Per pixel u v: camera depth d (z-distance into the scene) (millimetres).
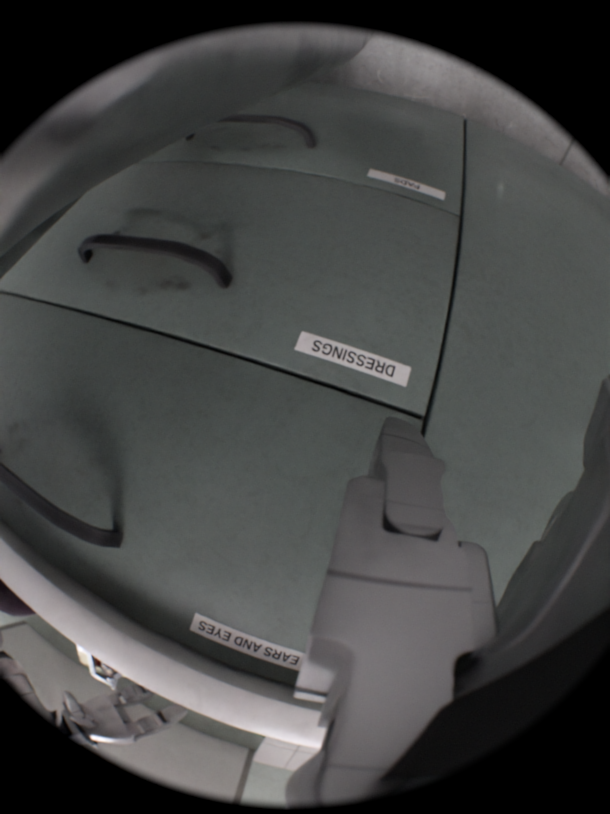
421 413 236
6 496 232
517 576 86
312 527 221
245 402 243
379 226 277
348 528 54
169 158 322
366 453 231
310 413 239
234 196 294
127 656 182
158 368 252
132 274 276
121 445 239
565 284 260
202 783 410
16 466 238
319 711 171
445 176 297
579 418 228
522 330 249
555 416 230
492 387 238
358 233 275
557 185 304
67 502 230
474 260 266
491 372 241
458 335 249
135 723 298
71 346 262
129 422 243
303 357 249
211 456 235
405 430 90
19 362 263
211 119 65
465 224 277
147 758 433
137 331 261
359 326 253
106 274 279
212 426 240
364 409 238
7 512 229
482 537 213
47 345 265
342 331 252
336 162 303
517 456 225
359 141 314
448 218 279
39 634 707
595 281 262
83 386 252
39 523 226
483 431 231
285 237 276
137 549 221
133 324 266
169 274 273
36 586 194
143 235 288
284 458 233
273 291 263
